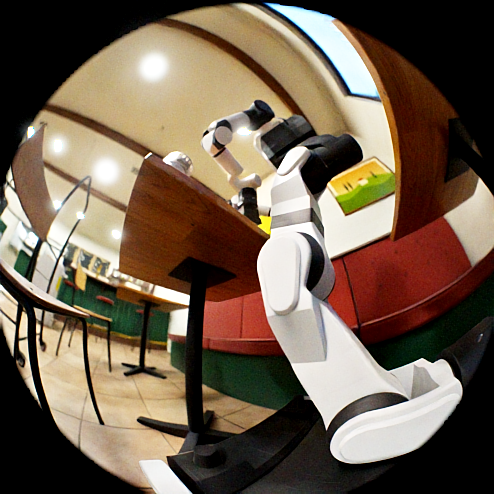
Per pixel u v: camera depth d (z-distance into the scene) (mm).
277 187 373
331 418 108
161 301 1089
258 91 1065
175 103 1081
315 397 147
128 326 2097
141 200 257
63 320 979
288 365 622
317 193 449
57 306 95
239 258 485
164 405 445
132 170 1865
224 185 2478
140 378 709
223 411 511
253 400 628
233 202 839
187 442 178
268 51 469
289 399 515
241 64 679
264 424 227
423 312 258
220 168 2169
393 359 300
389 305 595
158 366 1224
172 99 1010
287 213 343
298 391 513
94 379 334
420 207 226
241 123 442
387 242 742
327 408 124
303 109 1244
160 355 1911
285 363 638
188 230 358
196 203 285
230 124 413
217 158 481
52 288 627
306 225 296
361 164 1102
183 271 554
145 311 1156
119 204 2395
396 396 60
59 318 911
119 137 1161
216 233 373
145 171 201
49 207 179
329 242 1169
